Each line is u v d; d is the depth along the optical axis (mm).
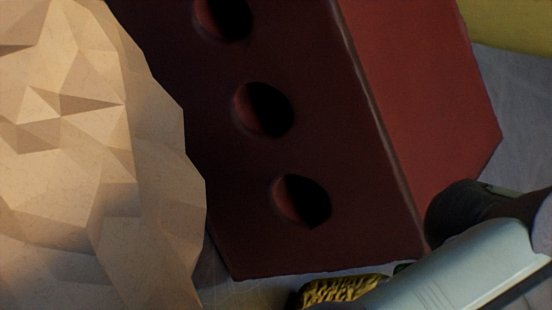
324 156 294
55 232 195
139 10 297
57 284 200
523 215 173
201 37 293
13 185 192
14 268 195
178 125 246
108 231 206
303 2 278
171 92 303
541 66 484
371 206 295
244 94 302
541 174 471
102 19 219
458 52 319
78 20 210
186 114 304
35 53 203
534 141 470
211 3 298
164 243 224
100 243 203
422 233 293
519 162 458
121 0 298
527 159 464
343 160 292
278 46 286
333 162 294
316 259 308
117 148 209
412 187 292
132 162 212
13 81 201
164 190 231
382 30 290
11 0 204
